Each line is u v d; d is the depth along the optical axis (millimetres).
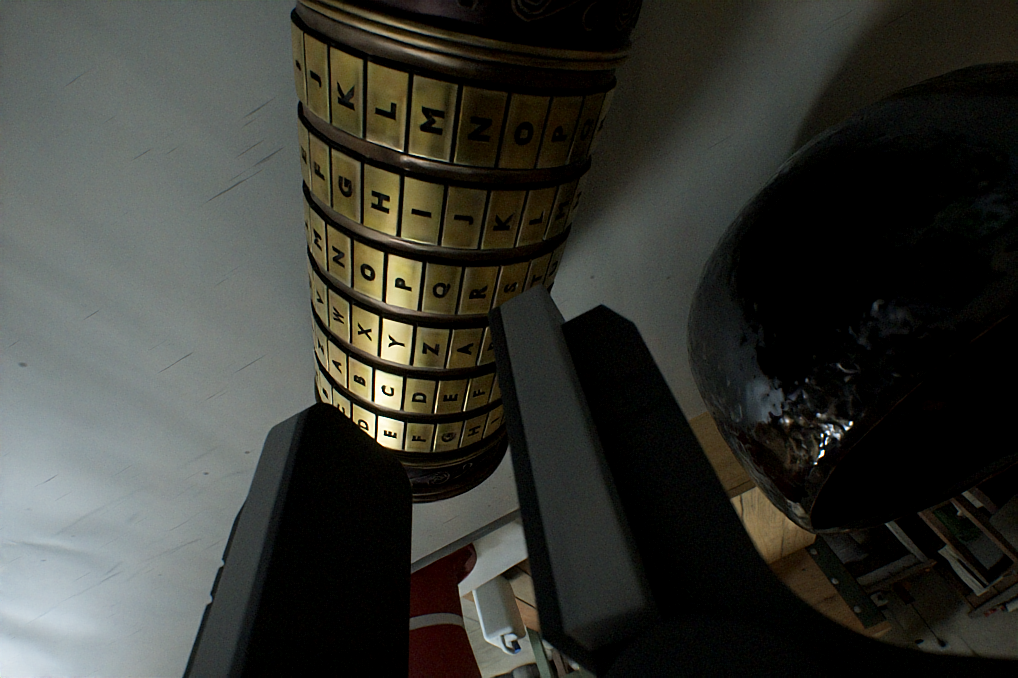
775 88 130
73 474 148
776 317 106
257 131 101
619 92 118
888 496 157
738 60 121
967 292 81
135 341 125
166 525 177
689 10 110
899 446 166
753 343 112
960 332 81
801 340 101
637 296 168
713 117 130
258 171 106
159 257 112
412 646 538
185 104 94
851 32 125
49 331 116
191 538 186
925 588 3885
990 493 2945
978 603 3567
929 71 140
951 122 93
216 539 191
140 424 143
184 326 126
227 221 111
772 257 109
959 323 81
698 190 145
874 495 157
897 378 88
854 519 149
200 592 214
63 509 157
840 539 3928
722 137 135
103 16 83
